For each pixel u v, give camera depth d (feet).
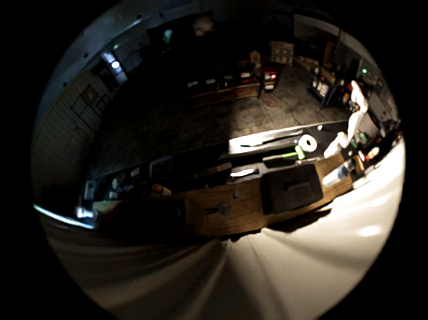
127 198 3.141
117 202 2.567
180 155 3.899
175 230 2.104
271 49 9.871
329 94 6.374
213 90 8.043
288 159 3.227
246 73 7.909
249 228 1.928
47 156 3.880
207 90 8.167
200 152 3.815
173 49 14.350
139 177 3.647
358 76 6.306
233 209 2.125
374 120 1.773
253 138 3.713
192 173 3.558
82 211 2.781
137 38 20.211
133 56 16.645
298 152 3.123
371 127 1.861
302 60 10.669
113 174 4.161
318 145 3.204
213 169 3.447
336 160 2.056
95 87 11.185
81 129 9.608
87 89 9.402
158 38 9.125
